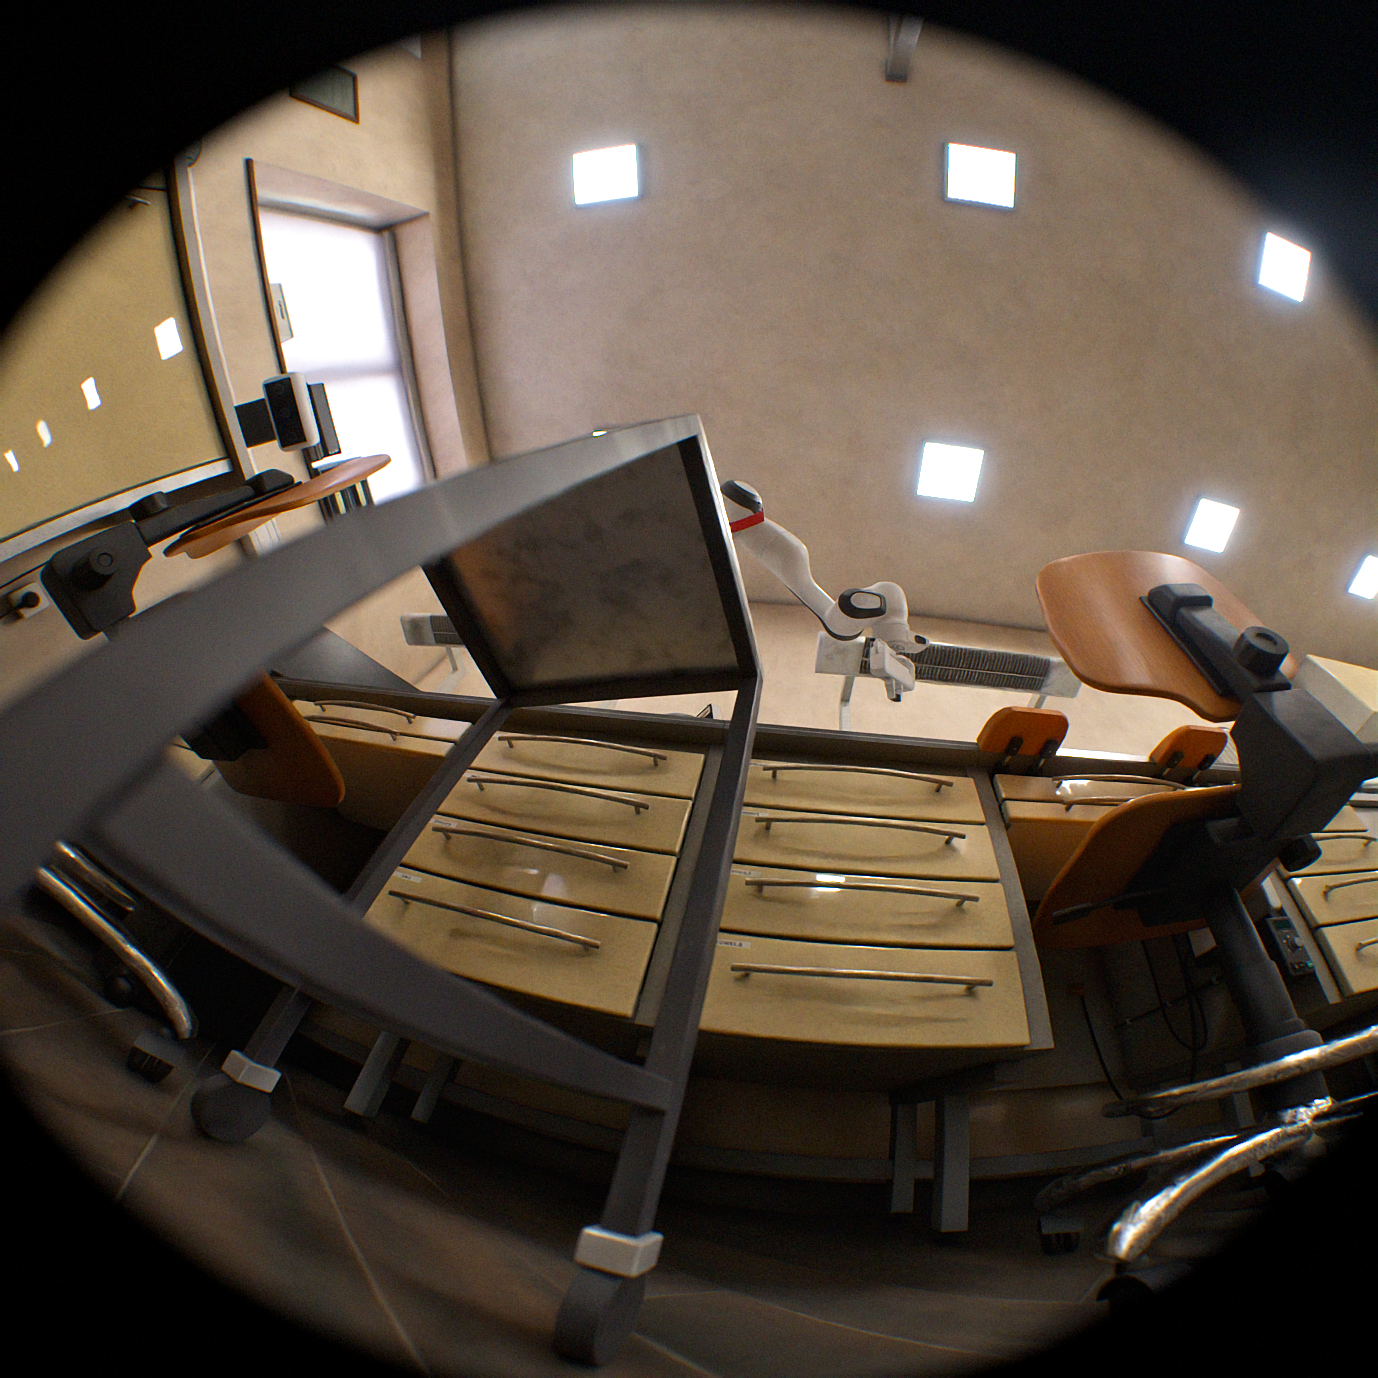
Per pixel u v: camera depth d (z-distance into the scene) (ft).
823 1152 2.251
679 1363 0.359
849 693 5.402
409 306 5.235
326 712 3.021
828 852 2.097
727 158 3.914
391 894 1.809
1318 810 0.896
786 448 6.898
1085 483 6.129
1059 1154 1.758
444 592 2.020
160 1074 0.795
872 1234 1.396
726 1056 1.819
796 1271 0.908
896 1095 2.291
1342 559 5.138
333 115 2.111
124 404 1.263
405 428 6.343
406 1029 0.321
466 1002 0.388
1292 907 1.507
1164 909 1.520
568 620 2.108
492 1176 1.566
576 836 2.199
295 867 0.267
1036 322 4.730
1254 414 4.385
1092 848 1.585
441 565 1.985
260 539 3.759
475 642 2.195
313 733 1.828
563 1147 2.266
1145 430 5.261
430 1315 0.359
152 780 0.185
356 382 5.118
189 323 1.377
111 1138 0.392
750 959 1.691
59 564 1.027
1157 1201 0.485
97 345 1.002
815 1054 1.544
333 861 3.598
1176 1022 1.970
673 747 2.810
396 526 0.368
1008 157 3.090
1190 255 3.221
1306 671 5.650
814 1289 0.753
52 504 1.103
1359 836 1.558
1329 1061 0.470
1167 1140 1.600
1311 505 4.850
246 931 0.221
